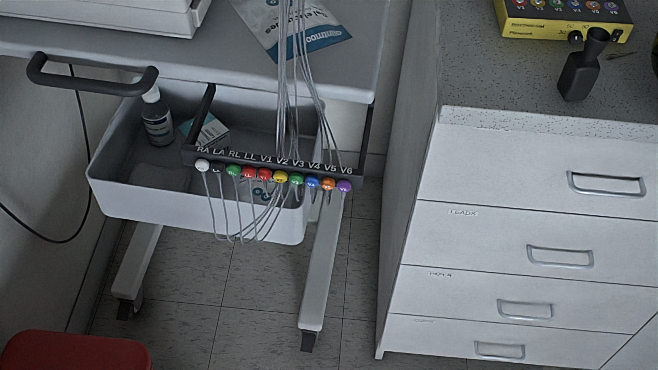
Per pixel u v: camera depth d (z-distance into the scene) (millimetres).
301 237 1164
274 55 841
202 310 1542
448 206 939
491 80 769
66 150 1322
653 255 995
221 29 872
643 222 927
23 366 1049
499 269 1070
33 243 1213
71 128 1336
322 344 1500
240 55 840
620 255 1004
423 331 1292
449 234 998
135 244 1498
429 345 1345
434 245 1028
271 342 1498
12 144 1103
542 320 1132
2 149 1072
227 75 821
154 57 832
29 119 1155
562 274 1065
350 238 1686
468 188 900
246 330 1514
